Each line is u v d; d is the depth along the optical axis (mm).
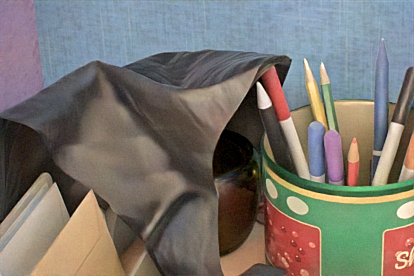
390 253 725
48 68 995
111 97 750
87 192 780
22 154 744
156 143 756
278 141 751
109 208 805
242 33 915
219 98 722
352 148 686
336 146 683
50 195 744
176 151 752
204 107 723
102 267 739
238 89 723
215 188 751
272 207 752
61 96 715
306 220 726
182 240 734
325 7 880
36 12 972
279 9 894
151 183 758
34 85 988
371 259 725
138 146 756
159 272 771
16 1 940
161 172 759
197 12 920
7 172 728
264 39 910
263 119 744
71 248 706
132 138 755
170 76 881
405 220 718
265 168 751
